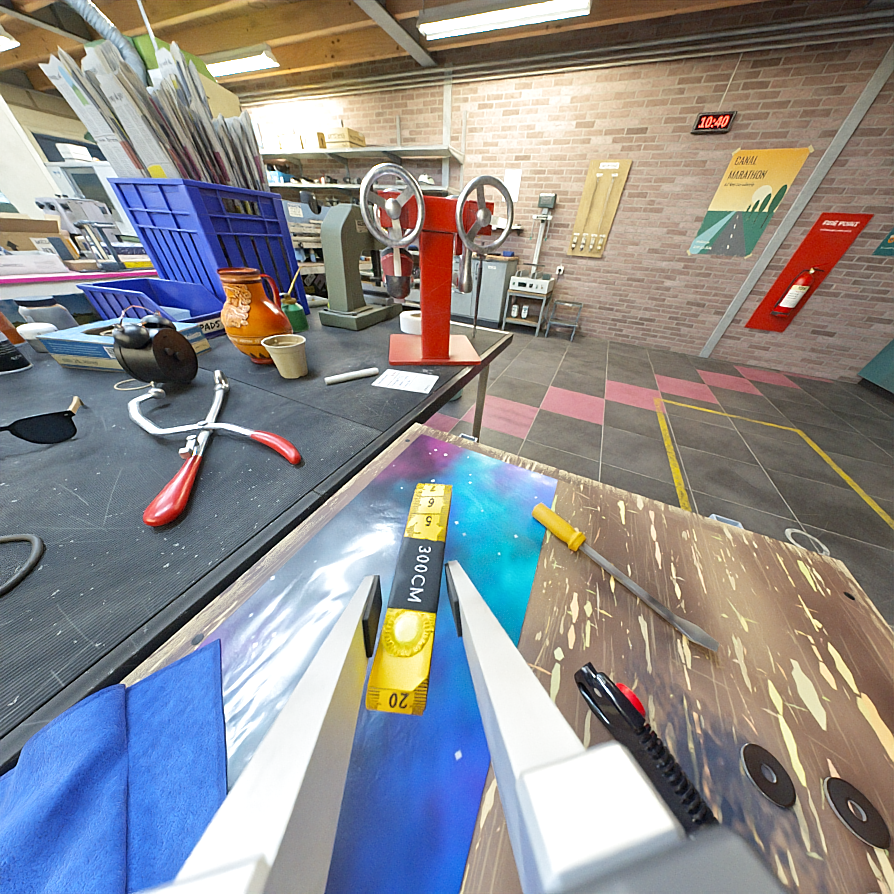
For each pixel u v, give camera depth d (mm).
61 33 3202
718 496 1554
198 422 471
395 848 166
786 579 324
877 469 1861
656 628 273
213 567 303
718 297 3301
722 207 2915
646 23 2525
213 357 753
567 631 266
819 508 1529
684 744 209
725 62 2465
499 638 73
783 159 2606
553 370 2934
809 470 1804
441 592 286
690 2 2248
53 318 763
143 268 1782
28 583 278
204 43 3387
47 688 219
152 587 283
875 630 285
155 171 761
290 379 677
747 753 205
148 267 1814
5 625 250
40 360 673
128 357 527
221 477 408
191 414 532
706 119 2633
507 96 3135
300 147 3982
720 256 3112
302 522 344
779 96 2446
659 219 3157
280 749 50
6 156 3187
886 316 2851
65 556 302
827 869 170
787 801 188
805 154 2543
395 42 3096
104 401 548
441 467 440
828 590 316
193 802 173
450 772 191
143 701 208
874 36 2125
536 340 3786
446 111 3404
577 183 3279
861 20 2134
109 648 241
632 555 336
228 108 2647
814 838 179
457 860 164
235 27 3163
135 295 741
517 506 386
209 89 2445
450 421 2002
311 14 2827
